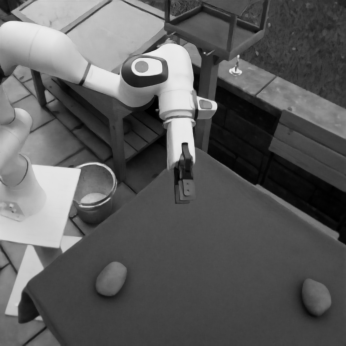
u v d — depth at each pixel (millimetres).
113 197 2048
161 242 1082
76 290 953
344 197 1569
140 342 835
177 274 992
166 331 857
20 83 3011
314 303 855
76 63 851
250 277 975
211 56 1480
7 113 994
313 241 1054
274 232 1095
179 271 1000
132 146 2162
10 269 1667
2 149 993
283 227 1108
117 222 1141
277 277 969
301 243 1052
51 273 988
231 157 2090
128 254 1049
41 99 2728
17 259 1714
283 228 1105
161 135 2299
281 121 1433
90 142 2428
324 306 852
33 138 2460
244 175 2063
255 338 831
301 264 996
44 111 2703
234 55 1297
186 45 2139
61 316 887
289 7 4254
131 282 974
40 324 1448
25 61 796
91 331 858
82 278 983
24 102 2796
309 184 1711
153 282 974
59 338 847
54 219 1191
